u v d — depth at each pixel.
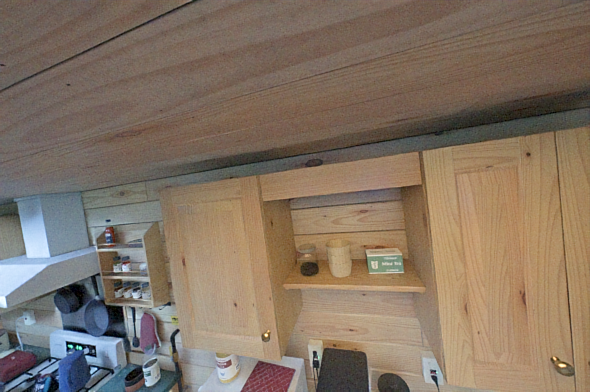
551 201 0.484
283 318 0.779
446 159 0.537
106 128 0.338
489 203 0.519
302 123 0.455
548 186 0.483
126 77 0.208
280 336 0.736
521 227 0.507
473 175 0.529
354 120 0.486
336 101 0.349
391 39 0.202
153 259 1.202
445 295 0.560
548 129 0.720
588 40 0.253
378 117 0.487
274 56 0.205
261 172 1.041
